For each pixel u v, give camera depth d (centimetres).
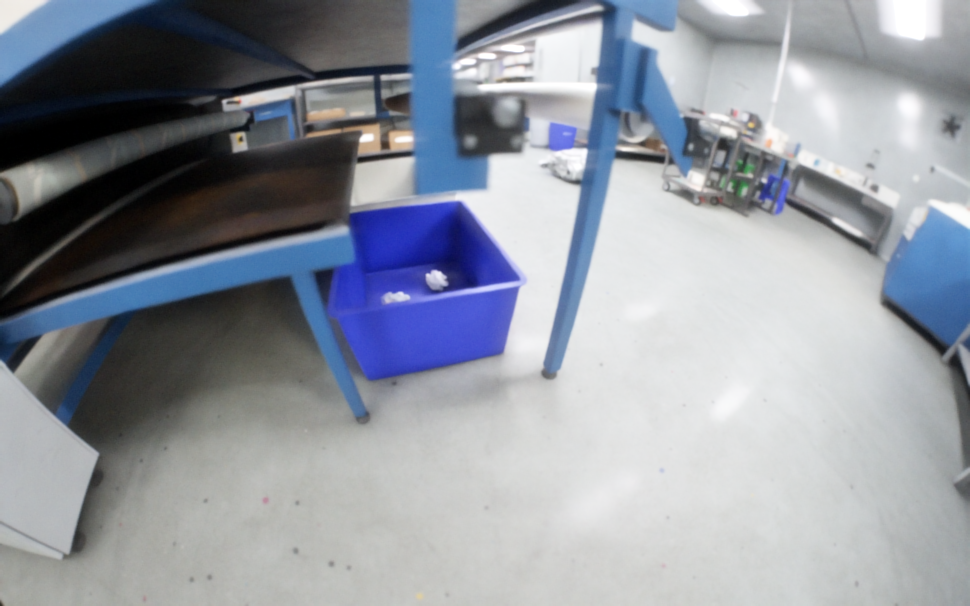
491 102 31.4
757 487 50.4
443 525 50.0
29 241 26.9
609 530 48.7
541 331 100.0
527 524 50.8
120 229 47.1
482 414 73.4
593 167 49.5
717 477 55.1
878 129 194.2
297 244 39.7
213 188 69.7
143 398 58.2
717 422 68.4
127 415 51.6
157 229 44.8
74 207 44.1
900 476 34.8
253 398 68.9
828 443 54.5
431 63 27.8
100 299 26.8
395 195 196.6
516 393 79.2
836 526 34.2
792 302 120.0
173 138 69.2
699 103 479.4
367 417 69.0
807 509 41.2
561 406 75.9
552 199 216.0
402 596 37.3
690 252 158.7
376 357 74.0
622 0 31.8
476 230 105.0
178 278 33.2
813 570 28.4
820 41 206.2
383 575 40.1
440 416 72.2
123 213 59.7
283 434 62.0
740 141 222.5
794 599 25.2
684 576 37.7
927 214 77.0
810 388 73.4
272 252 38.6
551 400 77.5
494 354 89.9
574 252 60.6
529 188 236.2
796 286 134.9
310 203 51.9
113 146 40.5
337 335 93.2
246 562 35.2
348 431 65.9
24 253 25.8
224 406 64.6
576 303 67.7
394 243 120.9
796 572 30.0
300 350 86.1
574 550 45.8
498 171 280.2
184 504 39.8
